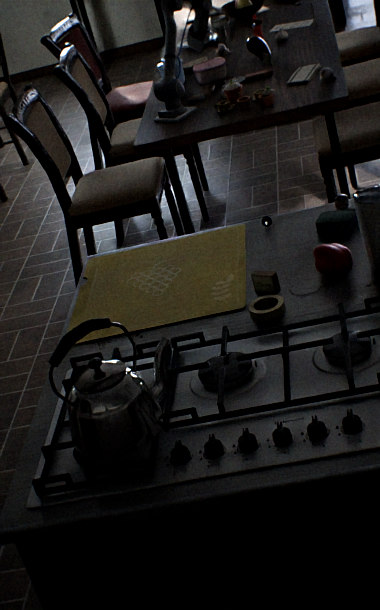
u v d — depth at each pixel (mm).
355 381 2001
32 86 4740
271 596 1950
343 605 1948
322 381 2031
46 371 4328
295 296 2369
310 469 1815
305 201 5131
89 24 8491
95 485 1918
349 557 1893
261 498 1818
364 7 7988
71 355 2408
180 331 2369
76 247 4662
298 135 5959
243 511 1860
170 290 2551
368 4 8032
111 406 1883
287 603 1955
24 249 5559
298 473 1814
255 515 1862
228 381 2077
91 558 1936
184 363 2229
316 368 2076
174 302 2490
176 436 2000
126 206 4533
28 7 8545
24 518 1912
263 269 2529
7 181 6630
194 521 1878
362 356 2049
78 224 4589
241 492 1816
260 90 4193
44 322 4732
